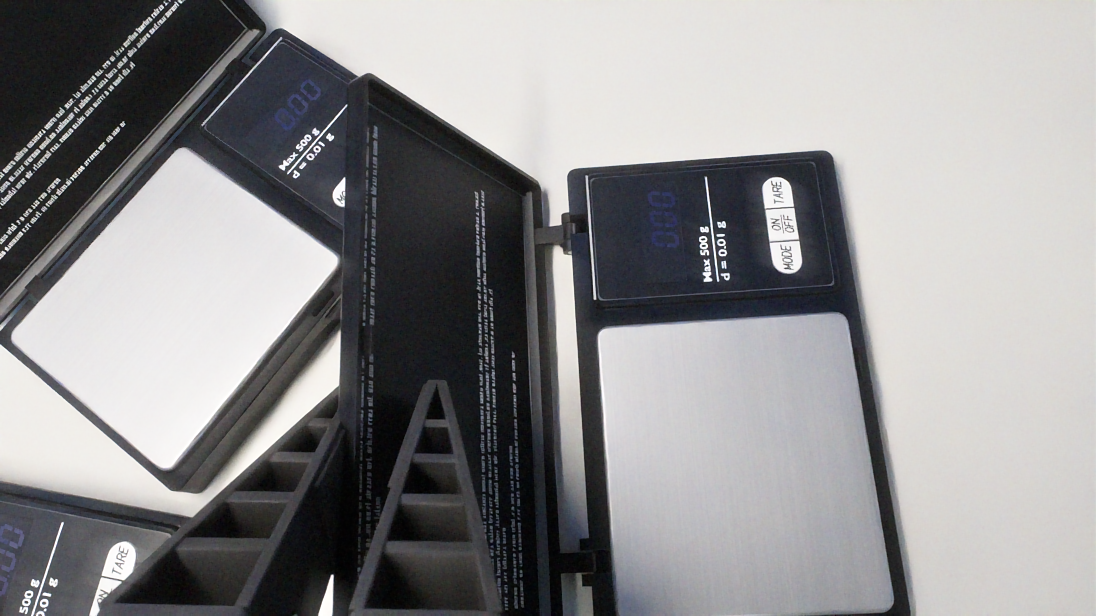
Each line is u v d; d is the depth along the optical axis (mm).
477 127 249
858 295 224
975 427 211
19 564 206
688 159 240
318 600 142
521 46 257
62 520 208
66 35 227
